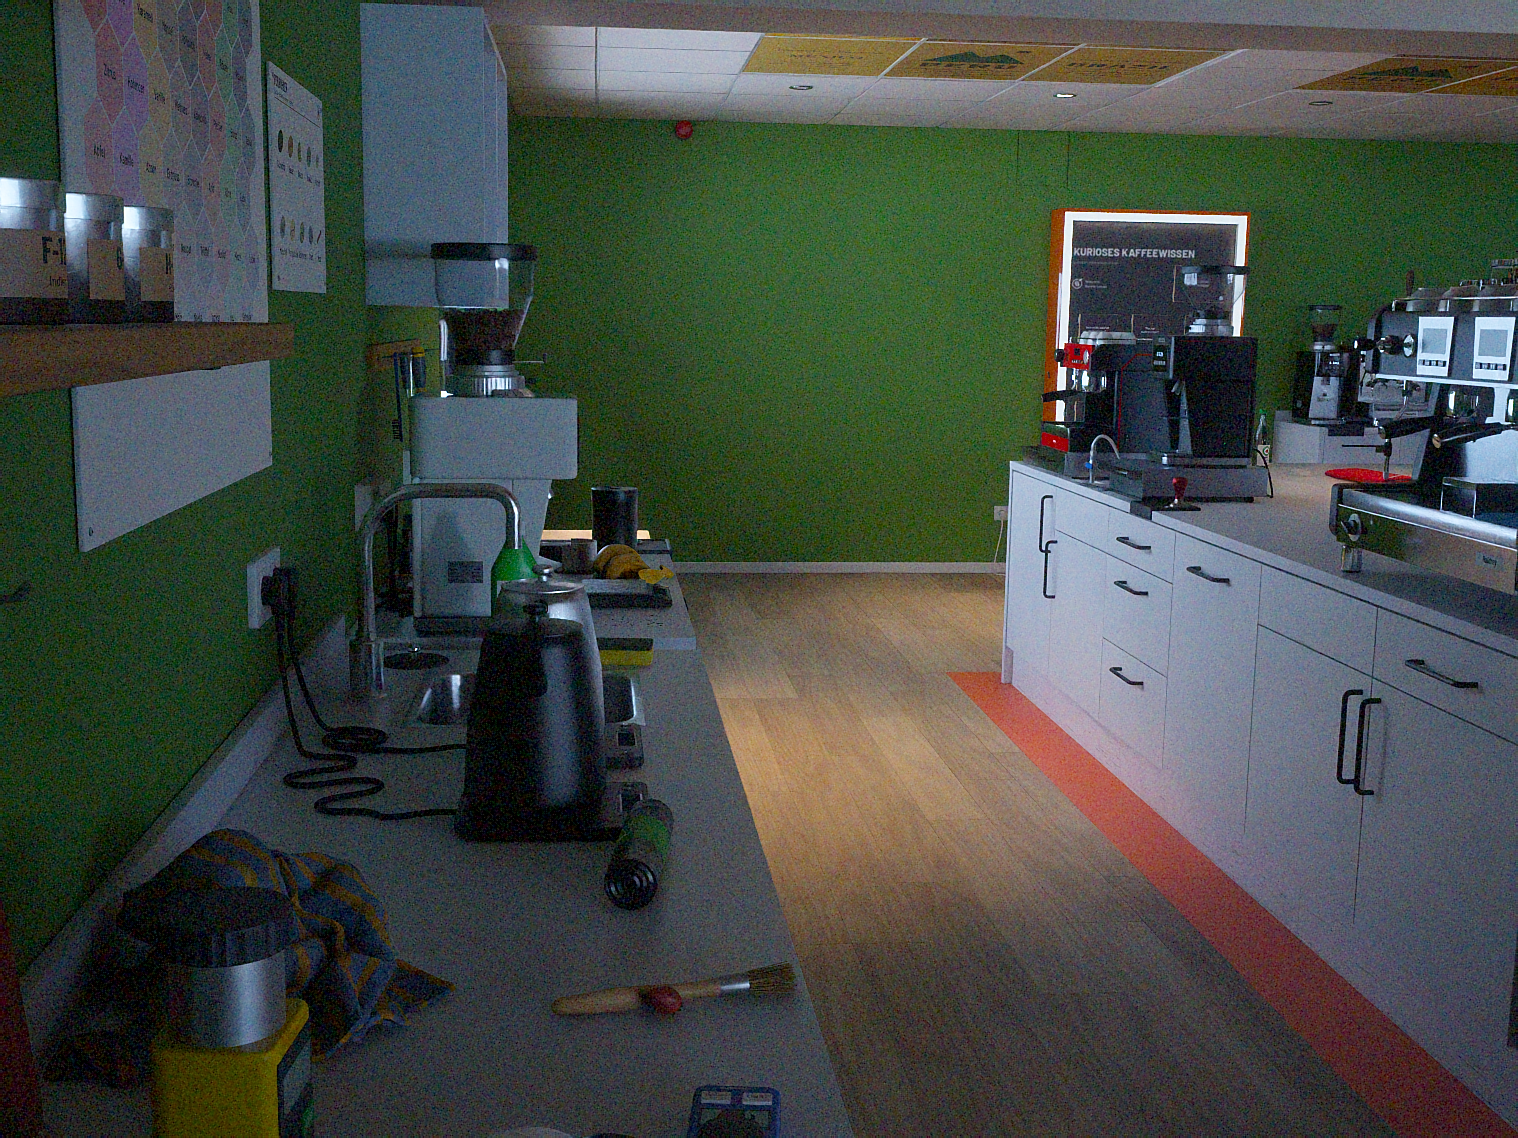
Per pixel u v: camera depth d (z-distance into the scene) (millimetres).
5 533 1160
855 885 4152
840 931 3839
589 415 8976
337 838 1690
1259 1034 3319
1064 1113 2974
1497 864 2947
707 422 9044
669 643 2773
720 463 9087
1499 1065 2993
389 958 1296
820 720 5846
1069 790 5024
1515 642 2881
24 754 1199
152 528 1546
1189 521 4518
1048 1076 3119
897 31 3638
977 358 9135
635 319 8919
